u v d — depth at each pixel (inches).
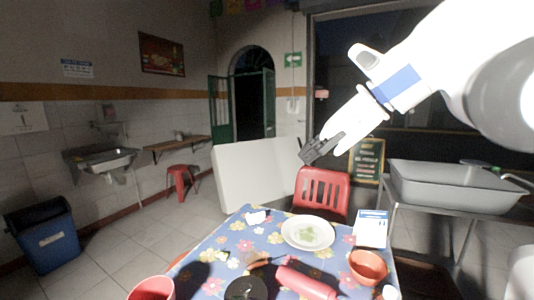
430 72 8.07
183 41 102.61
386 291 13.16
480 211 29.01
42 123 50.89
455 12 6.95
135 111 82.27
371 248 24.74
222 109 138.21
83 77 62.91
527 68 4.45
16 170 49.18
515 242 56.24
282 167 91.04
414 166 43.12
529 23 6.18
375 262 21.23
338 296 18.51
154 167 93.73
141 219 78.64
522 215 27.69
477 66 6.52
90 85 65.10
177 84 102.58
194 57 111.55
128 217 79.81
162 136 96.77
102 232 68.99
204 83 121.93
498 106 5.12
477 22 6.54
